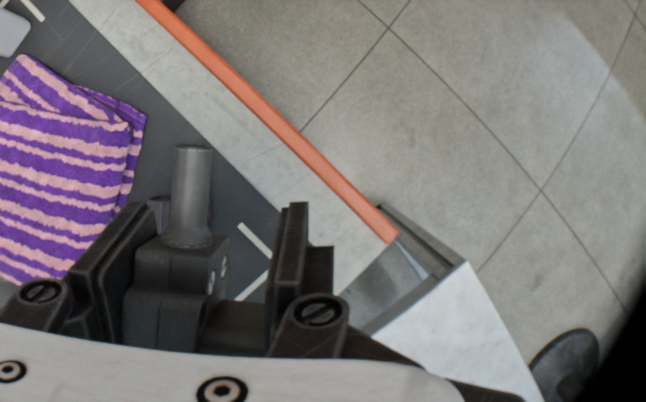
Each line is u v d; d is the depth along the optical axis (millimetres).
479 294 433
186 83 428
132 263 120
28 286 103
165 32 441
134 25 450
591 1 927
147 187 421
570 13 949
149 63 440
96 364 57
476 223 962
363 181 1076
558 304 821
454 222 983
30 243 407
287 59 1180
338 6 1162
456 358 424
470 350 420
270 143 398
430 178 1024
